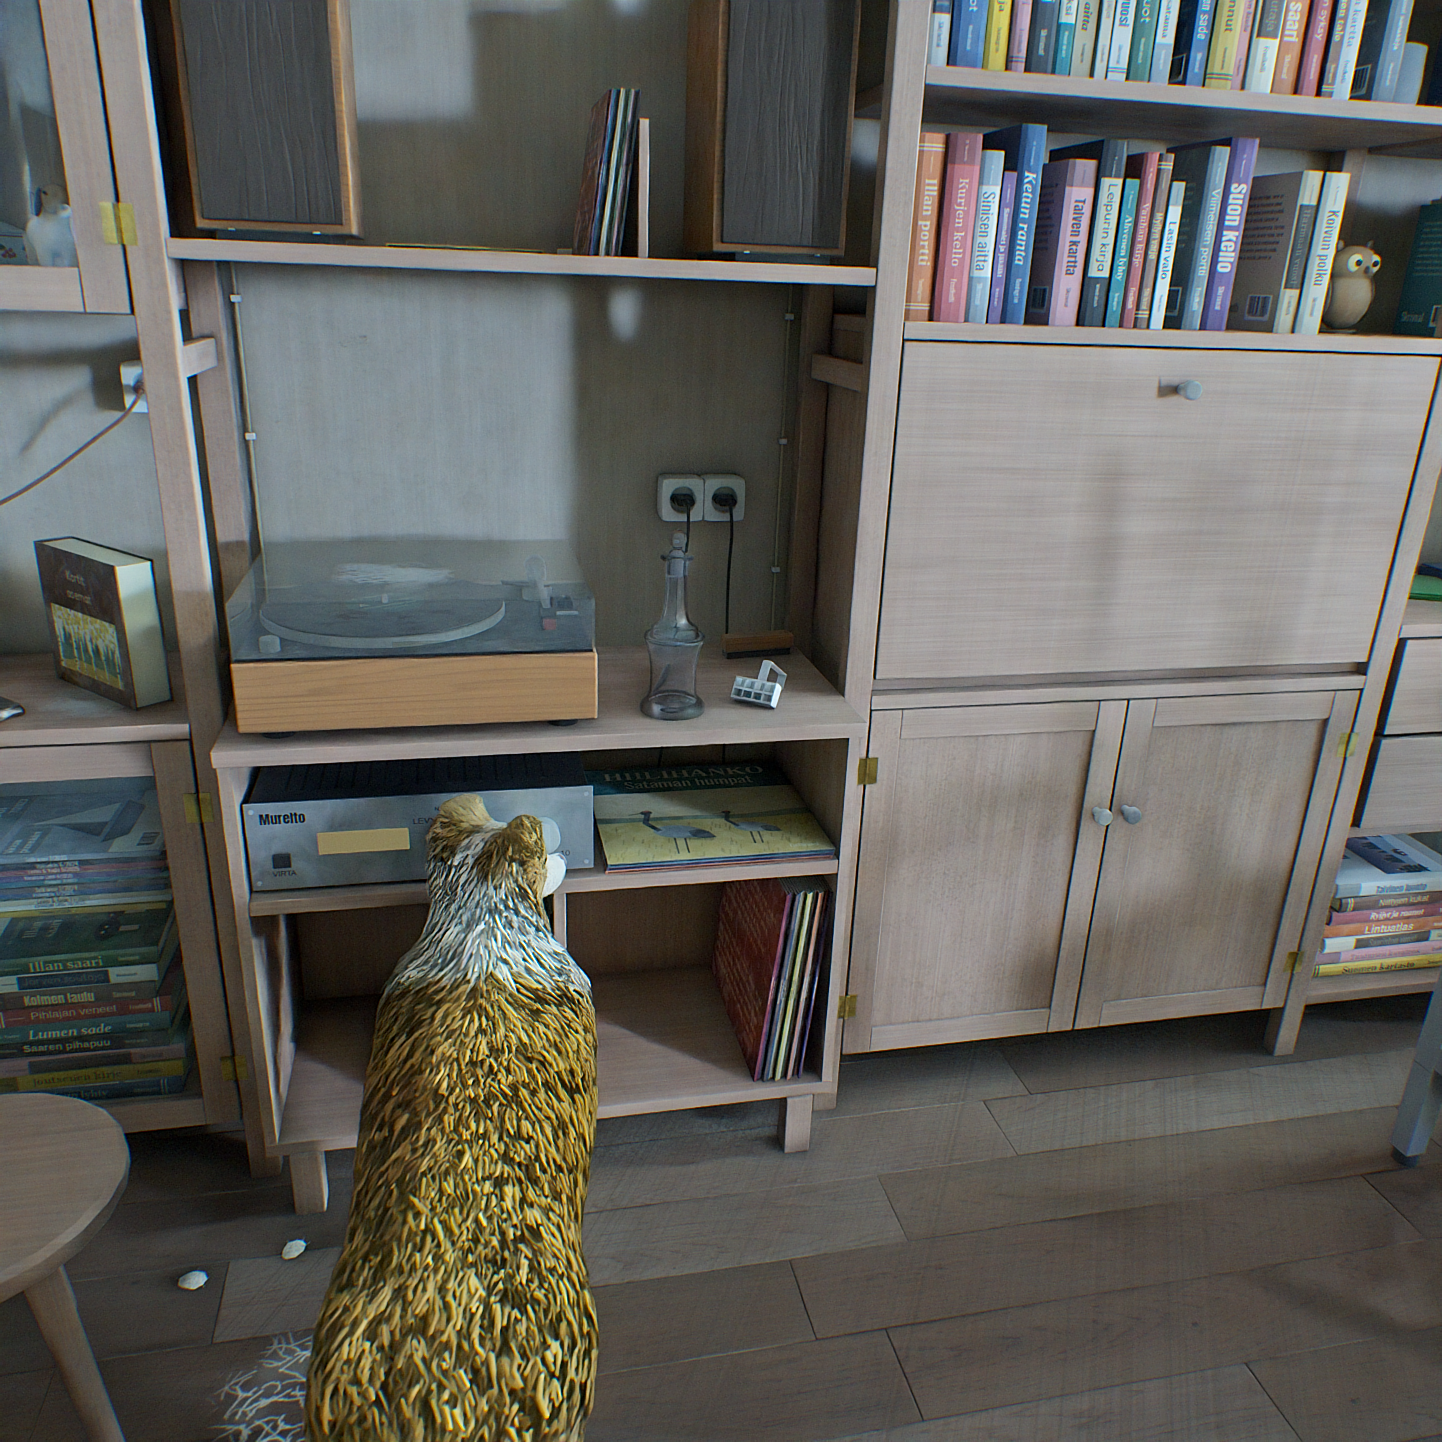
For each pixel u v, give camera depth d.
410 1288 0.919
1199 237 1.517
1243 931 1.925
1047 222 1.516
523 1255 0.967
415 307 1.615
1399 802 1.892
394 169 1.550
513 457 1.716
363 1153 1.095
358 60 1.498
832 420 1.729
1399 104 1.479
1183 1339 1.475
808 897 1.632
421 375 1.648
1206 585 1.669
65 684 1.540
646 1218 1.632
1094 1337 1.473
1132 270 1.513
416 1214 0.974
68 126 1.185
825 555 1.791
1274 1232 1.650
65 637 1.516
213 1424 1.319
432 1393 0.872
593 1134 1.313
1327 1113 1.898
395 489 1.696
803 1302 1.509
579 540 1.781
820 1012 1.727
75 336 1.539
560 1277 0.962
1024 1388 1.400
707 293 1.693
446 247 1.375
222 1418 1.326
